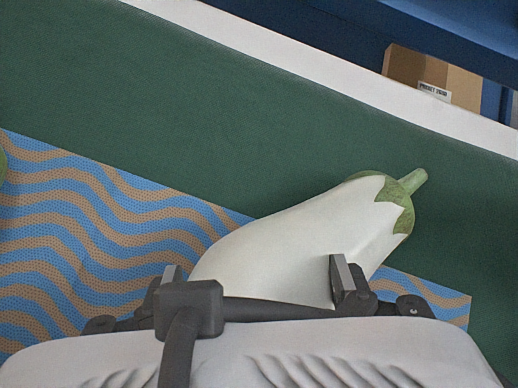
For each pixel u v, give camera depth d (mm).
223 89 360
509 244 378
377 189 309
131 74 348
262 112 362
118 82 344
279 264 252
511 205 388
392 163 374
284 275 250
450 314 350
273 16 1082
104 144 331
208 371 87
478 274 365
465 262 366
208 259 264
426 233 365
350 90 386
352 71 392
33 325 290
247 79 367
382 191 307
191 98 353
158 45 359
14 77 329
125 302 305
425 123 393
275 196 347
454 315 351
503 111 1139
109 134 333
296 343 91
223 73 364
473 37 457
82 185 319
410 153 380
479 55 470
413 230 363
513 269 373
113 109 338
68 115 331
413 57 1097
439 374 83
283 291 246
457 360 86
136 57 352
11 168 312
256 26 384
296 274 252
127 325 222
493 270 369
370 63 1104
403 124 386
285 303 103
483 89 1154
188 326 89
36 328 290
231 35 377
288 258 256
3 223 302
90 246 309
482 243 373
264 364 87
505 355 352
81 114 333
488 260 370
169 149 339
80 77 339
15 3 343
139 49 354
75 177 319
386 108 389
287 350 89
